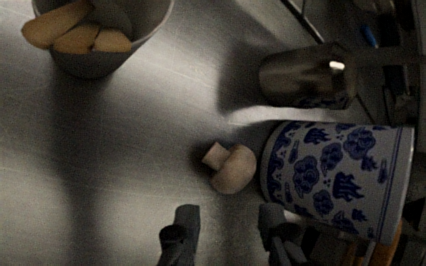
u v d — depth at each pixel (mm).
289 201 209
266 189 232
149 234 162
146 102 156
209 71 190
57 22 52
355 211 148
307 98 194
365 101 531
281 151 218
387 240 130
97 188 136
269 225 91
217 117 199
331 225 180
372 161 144
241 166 165
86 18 118
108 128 139
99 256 135
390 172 130
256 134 235
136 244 155
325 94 174
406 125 1115
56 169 117
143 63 152
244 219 234
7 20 86
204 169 194
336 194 162
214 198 204
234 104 211
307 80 183
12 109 97
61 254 116
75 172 125
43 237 109
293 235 82
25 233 100
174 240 81
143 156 157
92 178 133
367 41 554
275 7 246
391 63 328
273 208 103
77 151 126
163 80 163
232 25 203
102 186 138
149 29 104
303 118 298
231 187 165
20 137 101
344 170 160
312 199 183
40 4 69
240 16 209
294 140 214
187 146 181
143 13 116
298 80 191
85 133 129
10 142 97
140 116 154
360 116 500
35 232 105
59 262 114
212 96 194
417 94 1066
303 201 192
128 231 151
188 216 98
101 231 137
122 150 147
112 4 128
